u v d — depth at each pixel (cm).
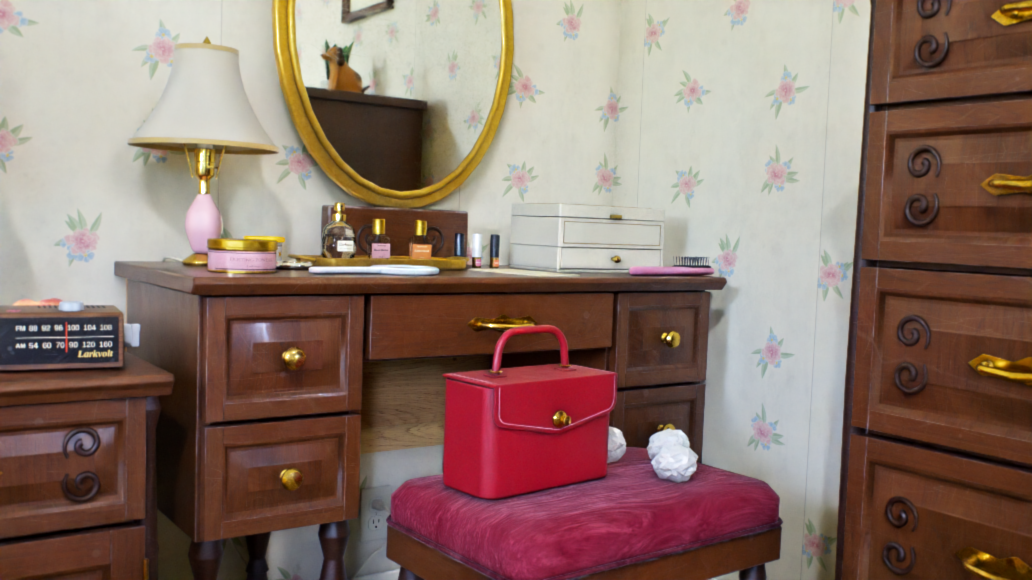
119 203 173.7
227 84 162.3
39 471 125.7
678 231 222.5
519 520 128.6
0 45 160.9
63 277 169.2
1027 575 110.7
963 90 116.7
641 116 232.0
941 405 120.0
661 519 136.8
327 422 151.5
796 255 195.8
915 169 121.9
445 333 162.8
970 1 116.0
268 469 146.6
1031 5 105.4
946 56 118.9
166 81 176.8
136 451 132.5
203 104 158.9
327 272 154.3
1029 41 110.6
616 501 138.7
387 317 156.2
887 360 126.1
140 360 143.9
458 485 138.7
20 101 163.3
